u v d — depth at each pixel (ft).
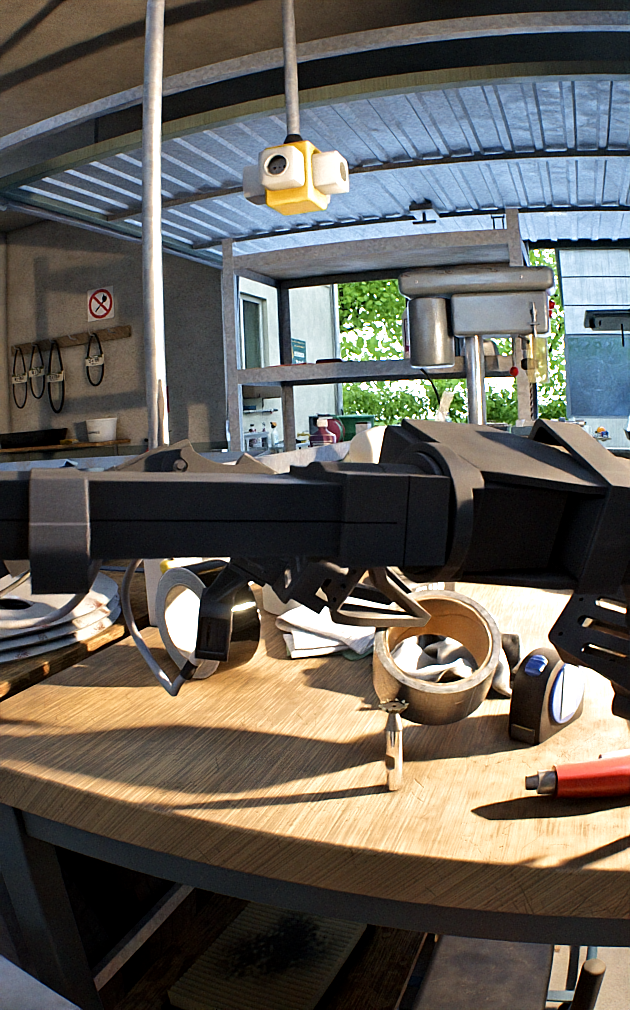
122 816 1.537
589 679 2.103
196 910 3.985
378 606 2.786
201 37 6.695
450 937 4.072
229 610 1.707
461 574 0.743
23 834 1.861
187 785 1.608
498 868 1.225
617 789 1.378
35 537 0.524
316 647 2.497
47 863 1.947
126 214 8.499
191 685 2.264
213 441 12.874
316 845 1.359
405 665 2.156
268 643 2.671
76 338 13.531
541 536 0.776
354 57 7.439
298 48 4.346
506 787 1.517
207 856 1.466
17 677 2.340
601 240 10.523
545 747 1.691
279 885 1.564
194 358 12.741
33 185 7.058
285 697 2.143
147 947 3.205
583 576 0.785
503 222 9.066
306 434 30.138
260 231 10.293
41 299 13.803
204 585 2.203
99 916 3.204
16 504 0.544
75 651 2.652
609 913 1.155
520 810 1.411
